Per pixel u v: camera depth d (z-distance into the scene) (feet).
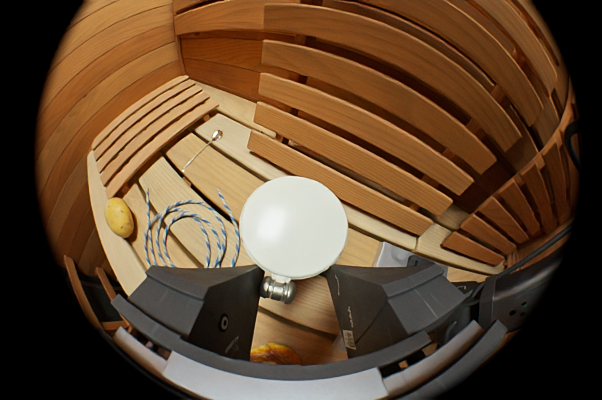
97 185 0.460
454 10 0.170
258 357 0.242
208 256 0.557
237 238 0.653
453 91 0.366
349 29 0.415
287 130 0.833
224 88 1.498
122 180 0.540
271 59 0.643
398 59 0.413
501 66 0.168
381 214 0.802
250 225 0.334
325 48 0.823
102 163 0.454
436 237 0.808
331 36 0.464
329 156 0.803
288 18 0.461
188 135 1.016
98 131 0.641
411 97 0.483
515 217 0.569
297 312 0.483
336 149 0.774
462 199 0.974
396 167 0.695
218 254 0.578
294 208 0.377
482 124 0.350
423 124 0.522
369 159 0.729
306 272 0.288
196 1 0.656
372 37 0.401
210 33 1.024
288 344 0.352
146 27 0.661
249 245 0.305
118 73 0.657
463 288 0.224
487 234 0.536
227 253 0.609
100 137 0.482
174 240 0.578
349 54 0.789
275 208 0.369
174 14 0.857
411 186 0.692
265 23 0.508
